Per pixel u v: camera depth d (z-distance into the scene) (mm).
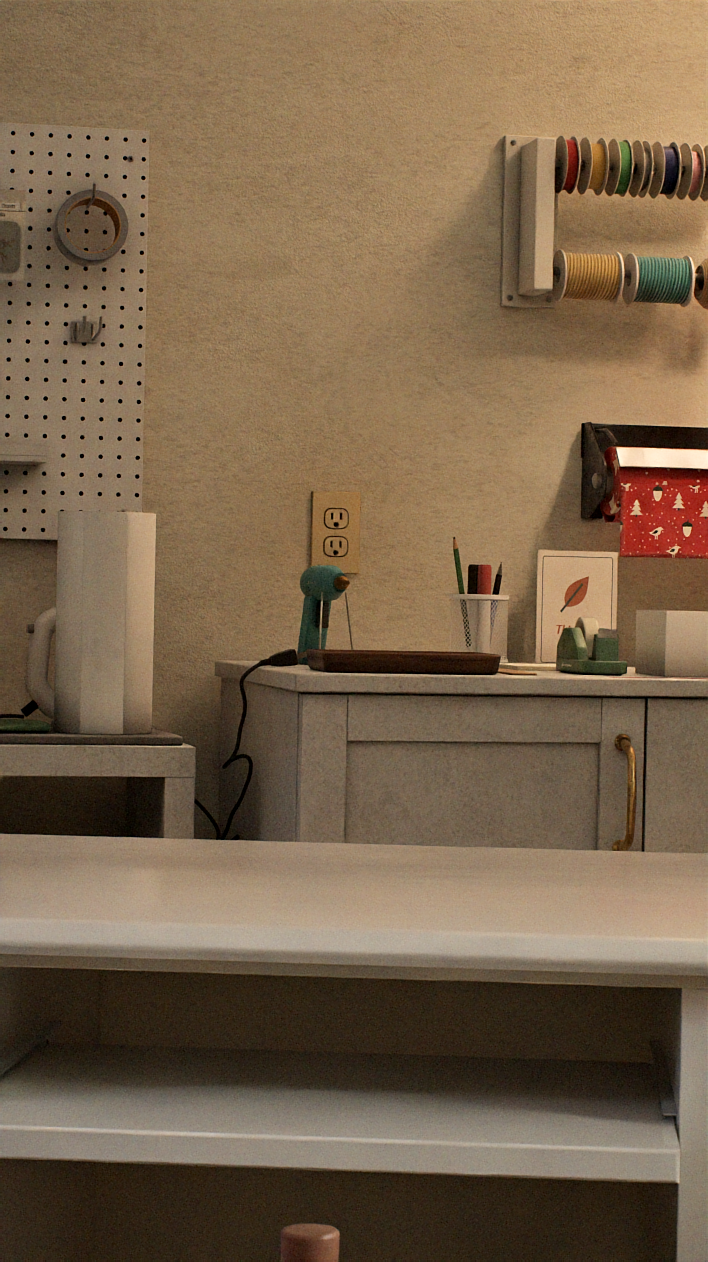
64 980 2363
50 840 2541
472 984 2524
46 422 3730
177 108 3784
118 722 3447
